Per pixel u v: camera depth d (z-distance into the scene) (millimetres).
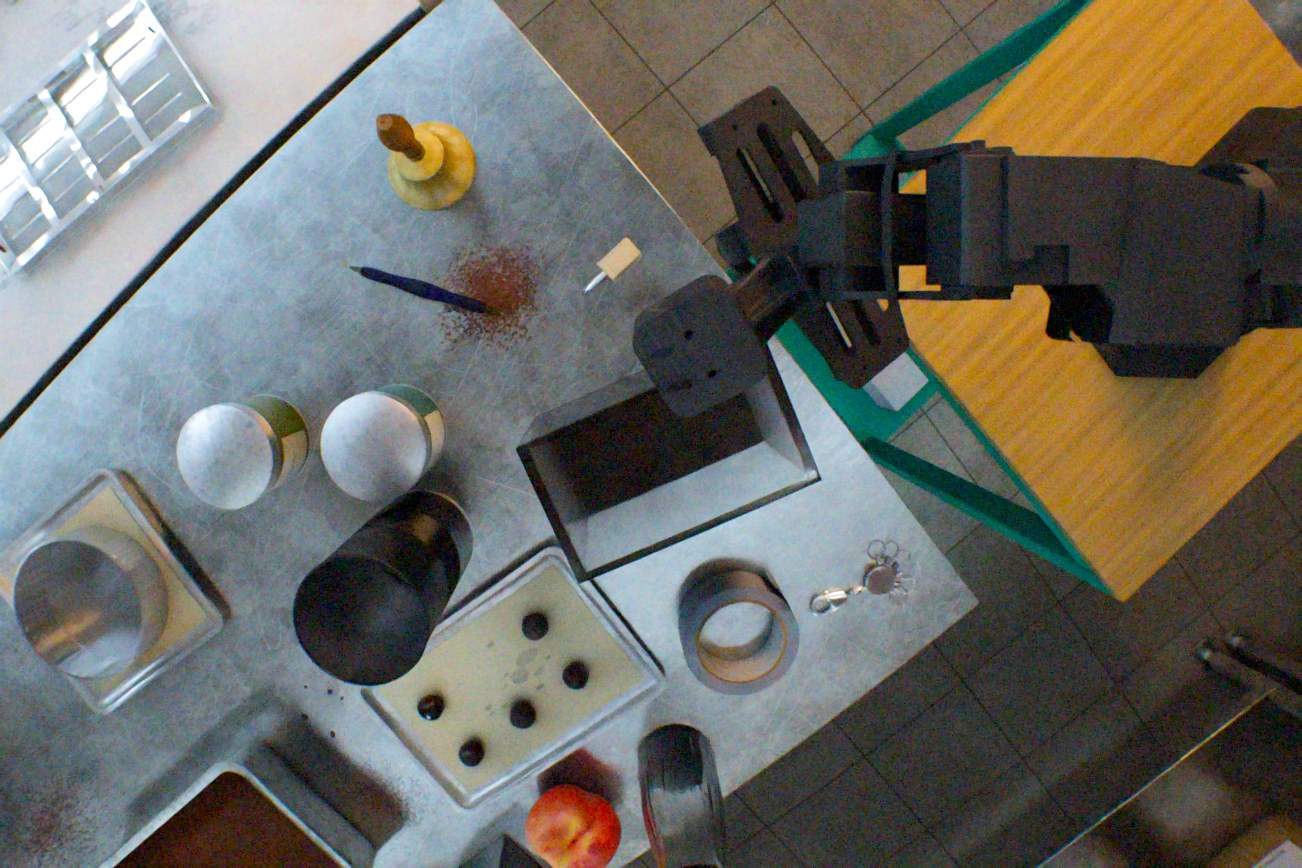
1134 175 229
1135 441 668
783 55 1504
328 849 688
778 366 686
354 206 676
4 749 756
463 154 656
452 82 661
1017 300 654
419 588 519
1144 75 626
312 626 541
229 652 733
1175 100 628
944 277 254
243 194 677
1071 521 678
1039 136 636
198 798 722
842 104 1513
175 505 715
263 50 660
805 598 713
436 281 683
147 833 692
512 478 704
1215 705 1662
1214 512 675
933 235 261
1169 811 1486
